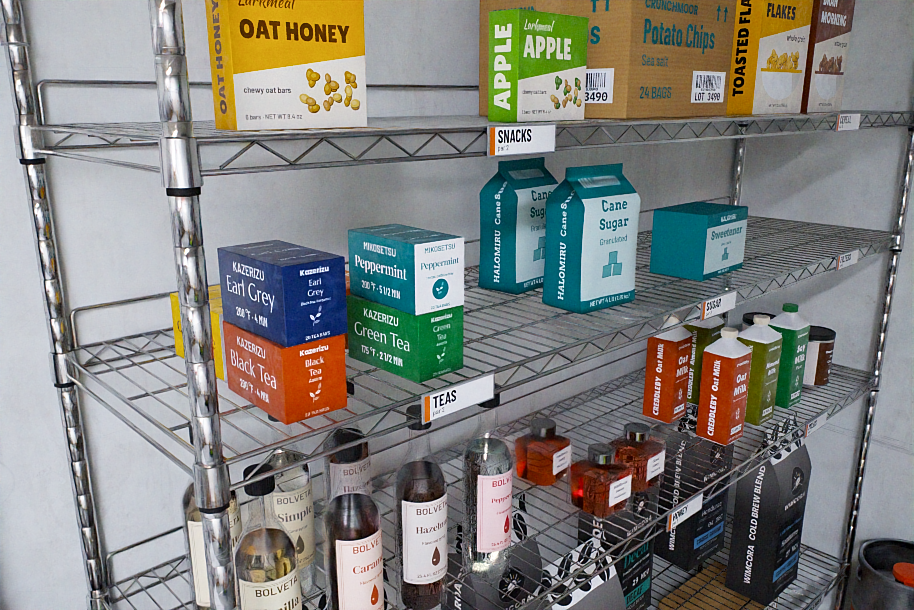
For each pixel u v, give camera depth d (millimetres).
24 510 1026
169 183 614
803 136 2064
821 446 2188
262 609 844
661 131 1879
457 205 1459
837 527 2198
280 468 742
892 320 1986
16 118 911
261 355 786
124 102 1010
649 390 1691
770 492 1868
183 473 1177
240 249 815
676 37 1163
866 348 2046
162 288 1096
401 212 1369
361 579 931
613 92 1118
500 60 964
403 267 864
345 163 722
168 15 584
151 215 1064
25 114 911
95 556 1078
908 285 1942
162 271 1091
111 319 1055
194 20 1051
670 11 1140
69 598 1093
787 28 1434
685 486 2035
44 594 1067
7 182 936
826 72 1586
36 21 923
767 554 1905
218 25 710
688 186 2016
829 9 1536
